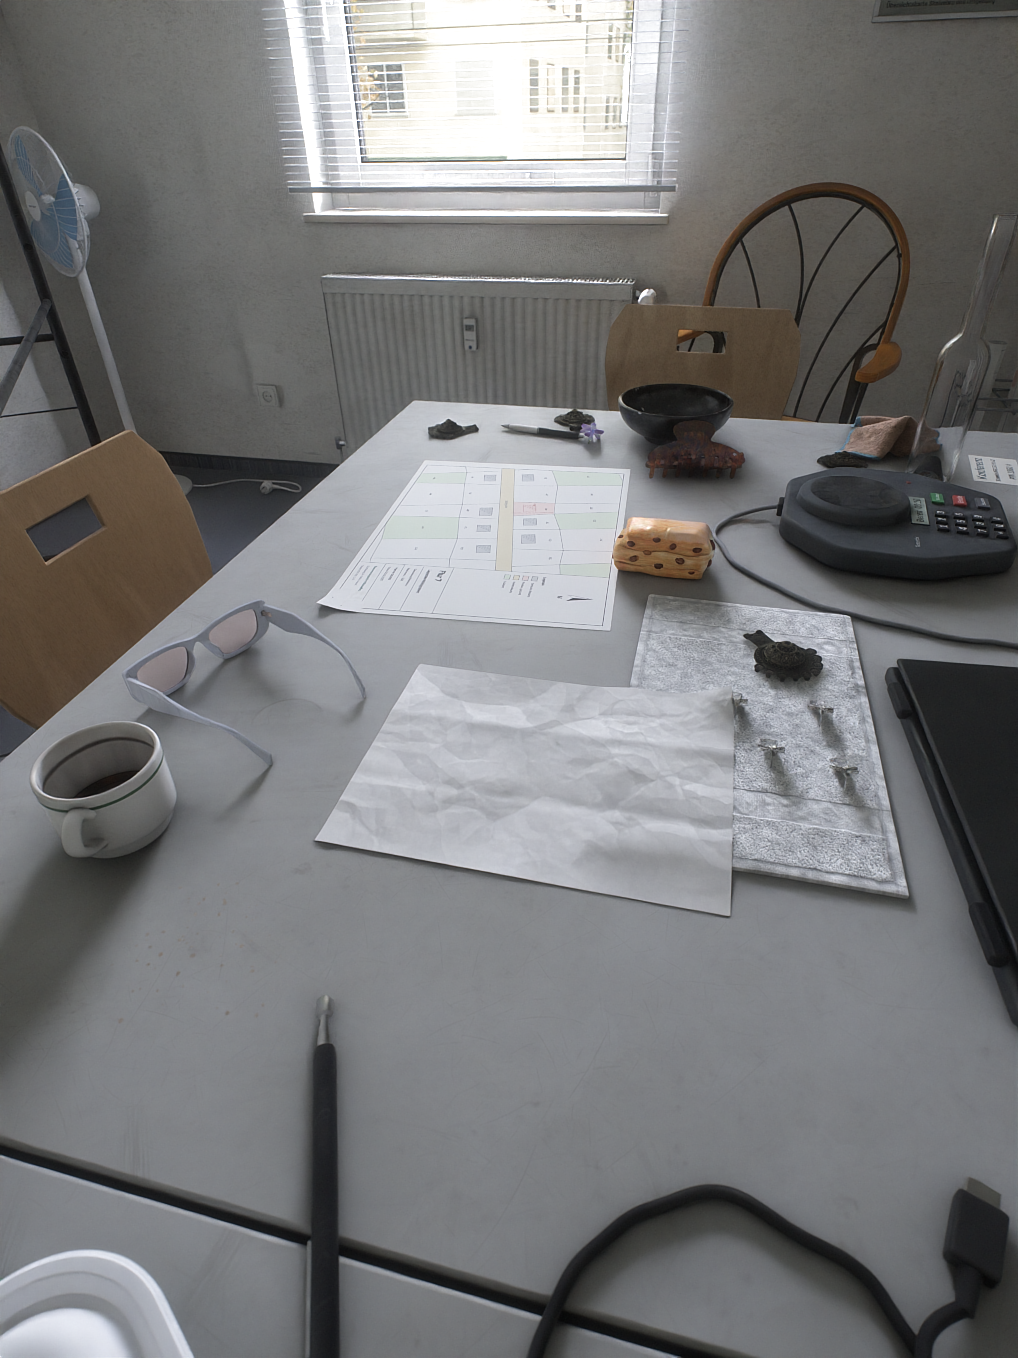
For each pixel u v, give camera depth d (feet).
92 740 1.780
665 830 1.725
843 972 1.452
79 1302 0.957
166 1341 0.912
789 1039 1.349
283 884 1.644
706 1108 1.258
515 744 1.994
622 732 2.006
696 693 2.116
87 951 1.520
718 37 6.582
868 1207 1.141
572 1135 1.229
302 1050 1.350
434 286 7.840
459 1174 1.187
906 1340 1.005
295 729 2.063
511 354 8.052
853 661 2.248
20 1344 0.880
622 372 5.471
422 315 8.049
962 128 6.548
